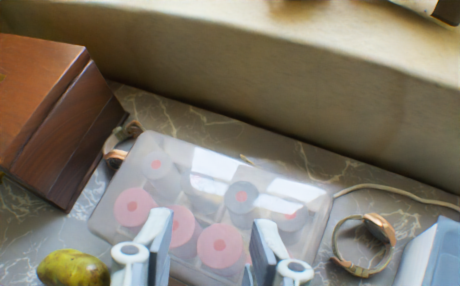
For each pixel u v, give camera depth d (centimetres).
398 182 39.0
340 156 42.2
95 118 43.7
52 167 38.1
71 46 38.4
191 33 38.6
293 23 33.5
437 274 29.2
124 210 31.4
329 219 37.9
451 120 30.1
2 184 46.9
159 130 48.3
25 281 37.8
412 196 37.2
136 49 47.2
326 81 35.0
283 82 38.7
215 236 28.9
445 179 38.3
